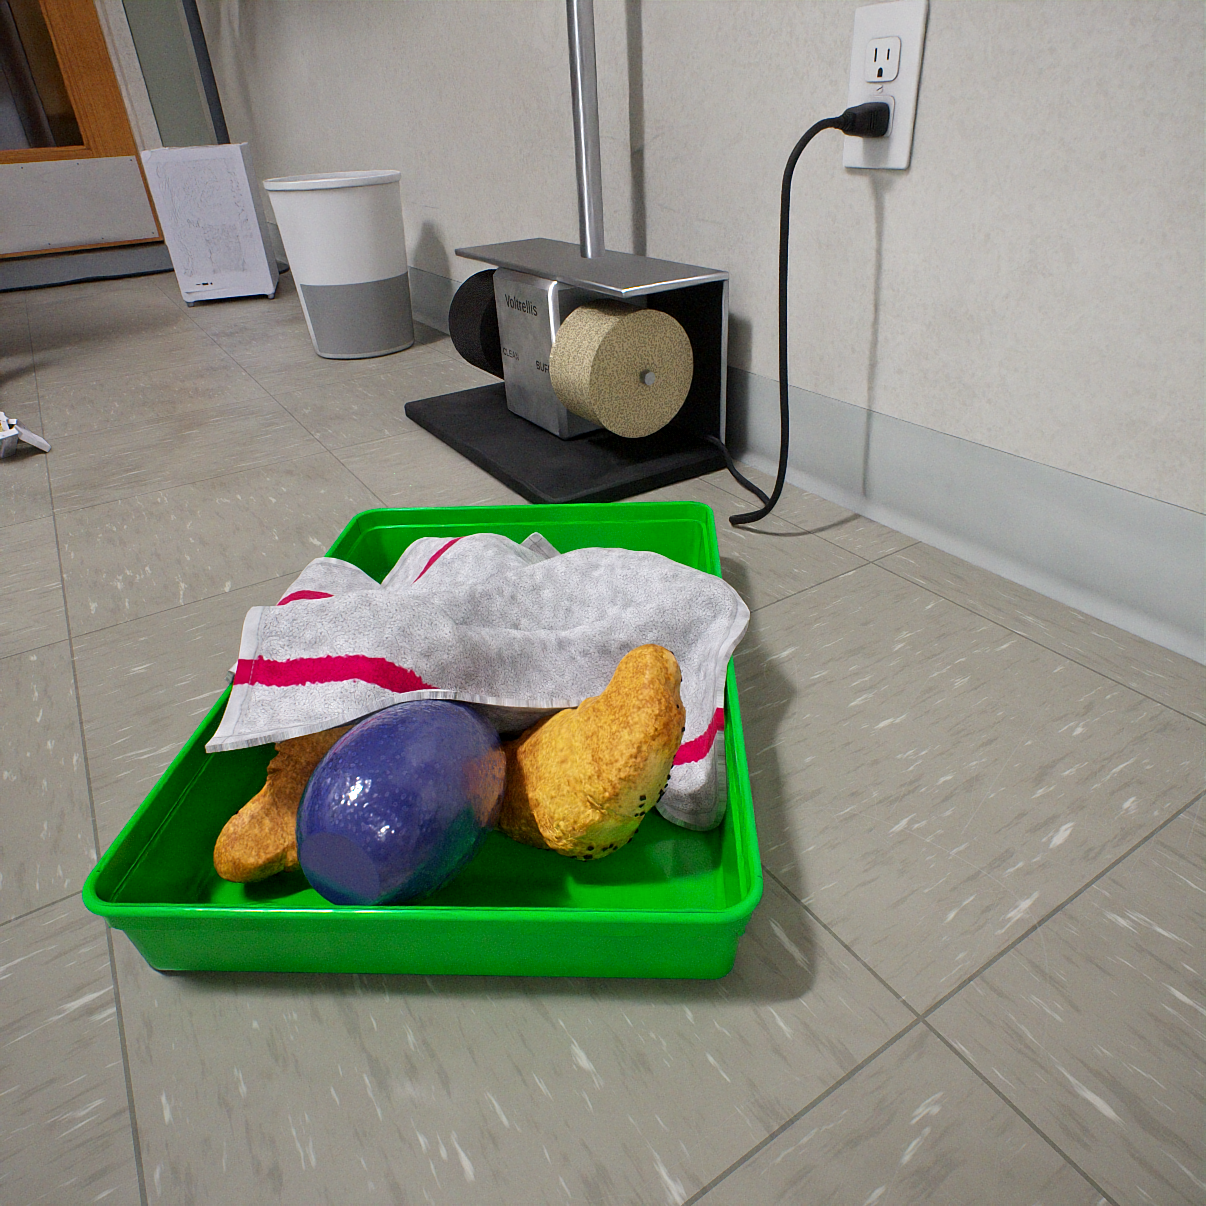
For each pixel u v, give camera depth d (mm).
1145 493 593
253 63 2165
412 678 463
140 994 400
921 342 711
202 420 1183
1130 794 481
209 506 912
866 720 549
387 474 969
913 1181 316
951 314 679
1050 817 469
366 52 1522
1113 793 482
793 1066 355
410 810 362
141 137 2817
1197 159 506
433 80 1331
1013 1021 368
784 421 721
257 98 2236
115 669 644
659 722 404
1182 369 548
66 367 1493
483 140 1253
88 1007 395
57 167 2802
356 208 1315
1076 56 544
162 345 1609
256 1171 330
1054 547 661
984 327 658
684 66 849
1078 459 627
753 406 914
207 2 2368
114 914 368
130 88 2723
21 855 481
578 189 931
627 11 895
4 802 521
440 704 419
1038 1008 372
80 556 820
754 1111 340
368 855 353
